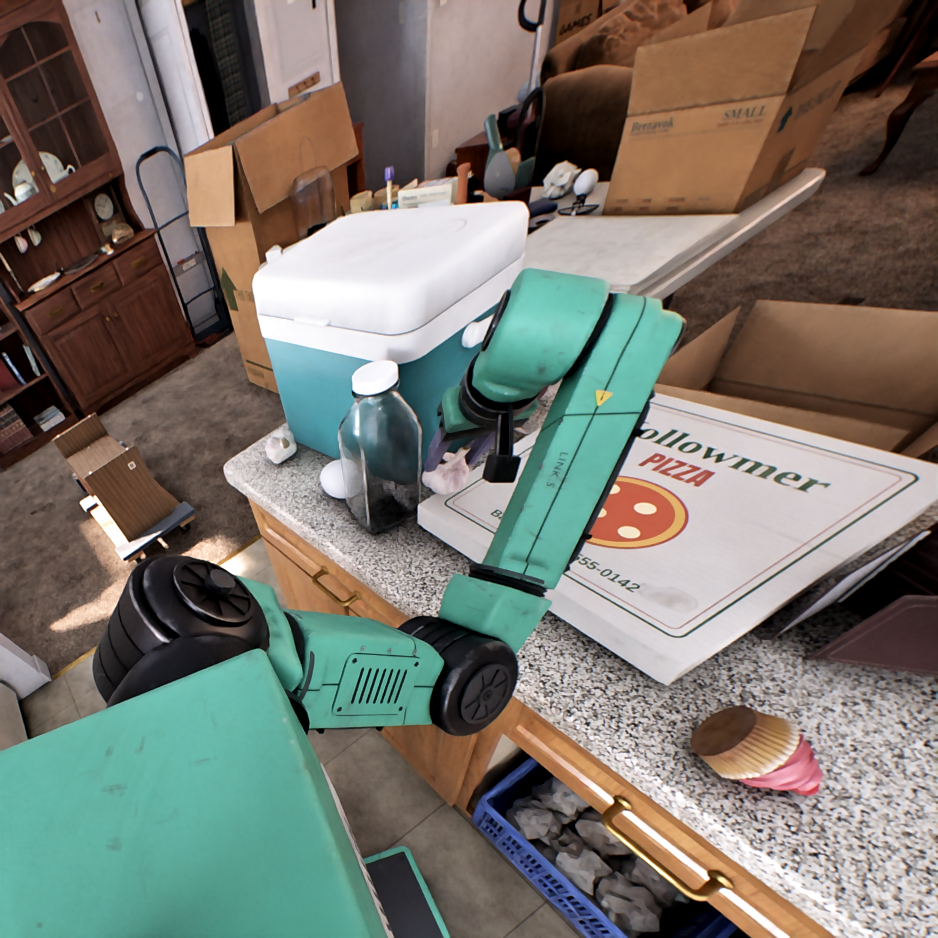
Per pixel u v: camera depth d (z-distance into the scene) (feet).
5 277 10.386
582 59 8.197
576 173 4.974
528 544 1.144
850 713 1.283
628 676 1.523
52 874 0.480
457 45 12.189
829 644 1.311
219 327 12.791
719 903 1.548
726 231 3.681
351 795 4.423
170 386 11.722
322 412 2.528
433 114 12.930
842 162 7.932
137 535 7.369
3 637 6.189
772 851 1.173
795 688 1.357
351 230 2.211
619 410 1.043
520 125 8.005
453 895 3.713
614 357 1.027
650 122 3.900
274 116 7.026
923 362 3.286
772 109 3.354
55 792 0.540
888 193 7.050
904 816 1.134
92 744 0.563
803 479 1.577
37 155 8.803
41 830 0.516
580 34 8.310
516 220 1.735
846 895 1.090
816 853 1.146
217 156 6.706
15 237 9.683
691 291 7.220
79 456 7.700
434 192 5.975
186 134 10.208
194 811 0.470
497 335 1.081
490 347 1.118
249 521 7.424
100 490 6.580
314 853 0.411
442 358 1.938
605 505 1.772
